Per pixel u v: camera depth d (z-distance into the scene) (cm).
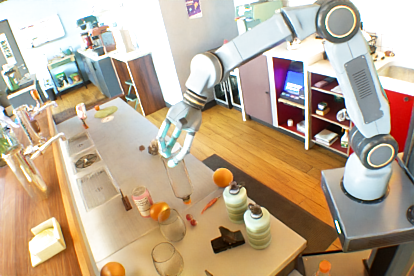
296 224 184.0
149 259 80.6
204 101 64.6
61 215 78.4
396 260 89.2
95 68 462.3
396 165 85.0
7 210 84.7
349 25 51.6
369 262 117.5
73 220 75.6
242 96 311.7
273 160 252.6
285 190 215.9
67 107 518.7
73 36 585.0
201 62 61.6
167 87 376.4
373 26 208.2
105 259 82.7
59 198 86.2
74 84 624.3
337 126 258.3
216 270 73.5
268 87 266.6
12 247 68.5
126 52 384.6
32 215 80.3
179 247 83.0
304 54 217.7
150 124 164.8
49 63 539.7
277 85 260.2
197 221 91.4
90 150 150.8
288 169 237.3
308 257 134.4
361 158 68.8
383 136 65.2
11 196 92.1
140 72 370.1
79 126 185.7
